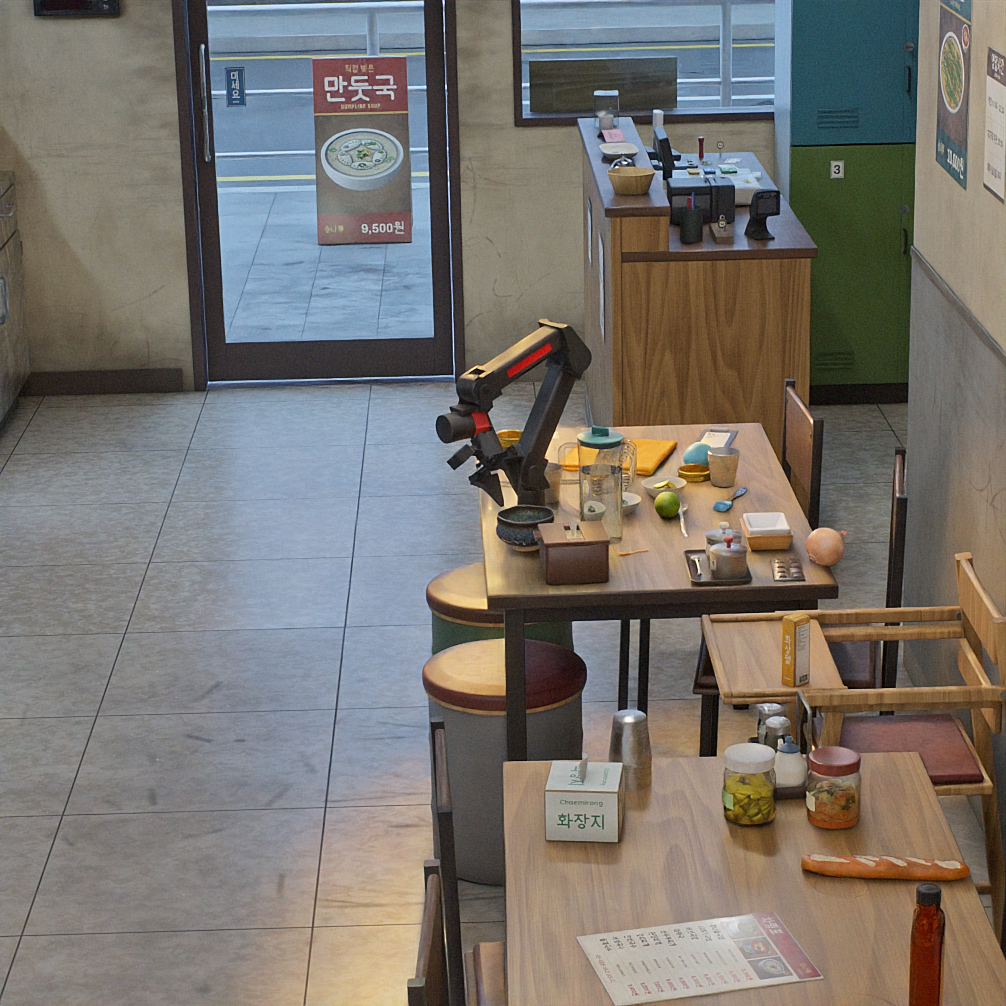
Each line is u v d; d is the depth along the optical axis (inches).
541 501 217.75
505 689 210.89
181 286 369.05
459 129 363.29
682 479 225.09
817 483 227.86
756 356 288.57
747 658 184.15
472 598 231.96
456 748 213.37
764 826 158.49
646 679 232.10
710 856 154.57
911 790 163.17
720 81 522.39
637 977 139.90
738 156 342.15
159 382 372.66
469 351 372.77
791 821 159.10
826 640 190.94
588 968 141.30
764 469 231.32
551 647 219.47
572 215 367.24
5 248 351.17
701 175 313.78
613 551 210.09
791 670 178.16
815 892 149.62
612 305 286.50
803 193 348.39
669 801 162.38
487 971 162.72
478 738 211.97
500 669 214.63
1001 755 214.19
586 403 349.79
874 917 146.41
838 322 353.76
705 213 298.05
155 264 368.03
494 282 369.86
